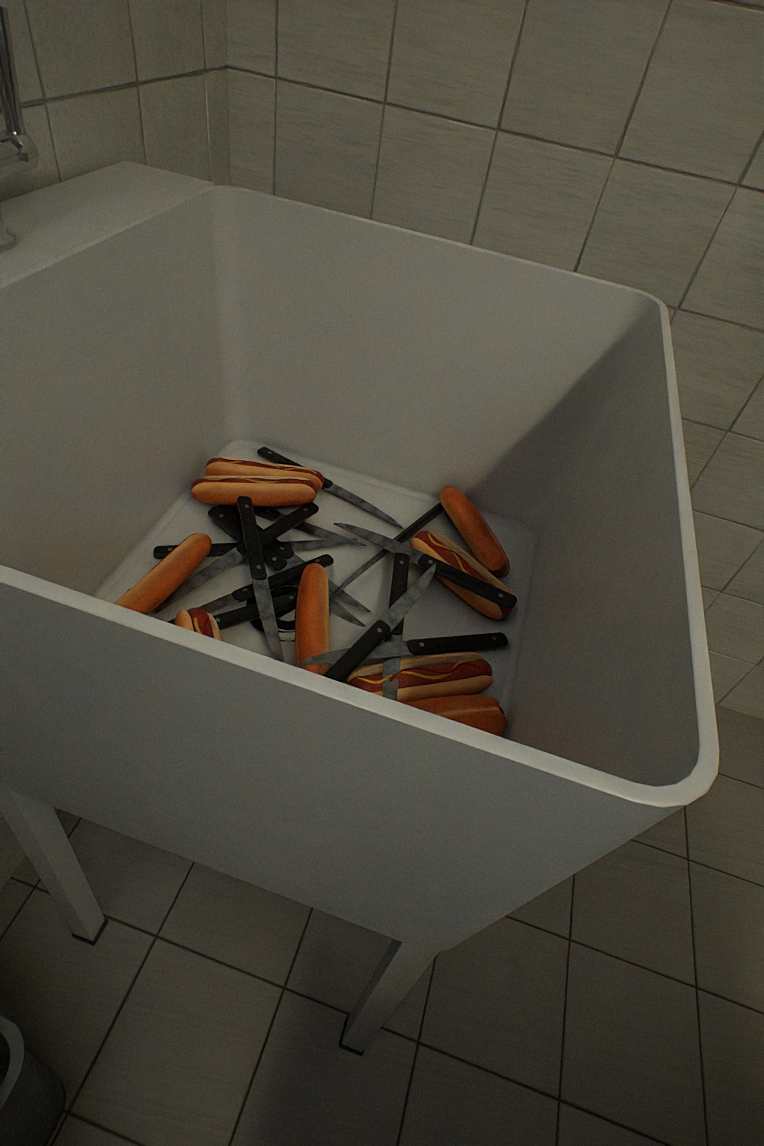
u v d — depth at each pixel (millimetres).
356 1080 826
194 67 760
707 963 987
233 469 761
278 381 788
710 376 907
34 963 866
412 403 754
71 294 496
